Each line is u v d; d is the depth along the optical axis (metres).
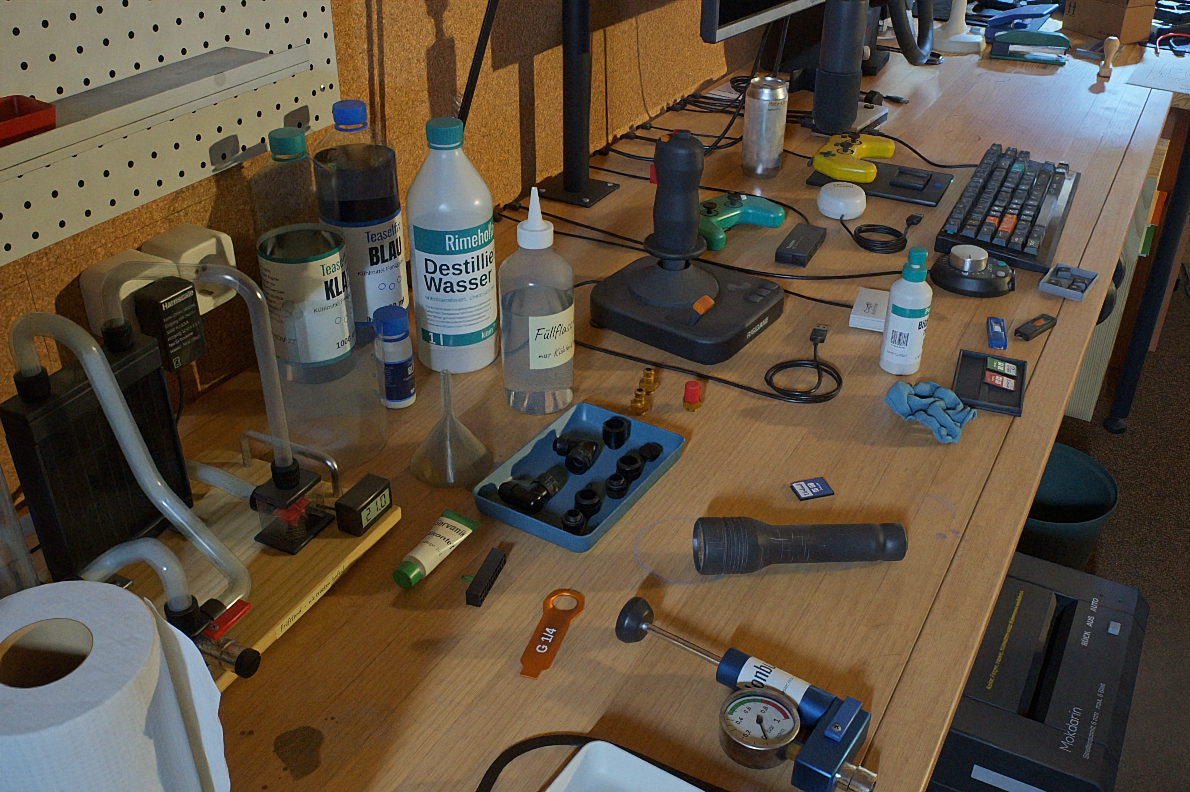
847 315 1.234
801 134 1.757
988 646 1.296
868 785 0.668
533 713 0.743
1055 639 1.393
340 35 1.135
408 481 0.964
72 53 0.844
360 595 0.840
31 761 0.430
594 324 1.204
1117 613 1.344
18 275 0.880
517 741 0.722
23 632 0.475
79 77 0.856
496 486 0.946
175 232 1.000
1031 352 1.167
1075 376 1.130
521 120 1.484
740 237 1.412
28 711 0.434
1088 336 1.199
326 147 1.162
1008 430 1.042
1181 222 2.110
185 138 0.965
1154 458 2.297
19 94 0.814
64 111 0.819
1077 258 1.370
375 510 0.879
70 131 0.752
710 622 0.819
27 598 0.490
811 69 1.936
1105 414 2.441
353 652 0.789
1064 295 1.277
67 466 0.768
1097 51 2.182
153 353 0.813
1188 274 3.064
